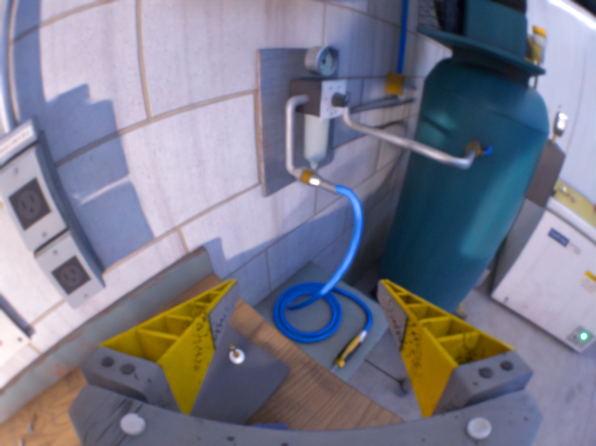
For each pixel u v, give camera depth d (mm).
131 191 341
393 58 748
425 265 916
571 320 925
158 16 231
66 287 244
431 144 730
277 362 389
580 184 1070
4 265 178
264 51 387
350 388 357
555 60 811
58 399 241
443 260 852
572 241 845
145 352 77
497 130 528
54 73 162
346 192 443
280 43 413
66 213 240
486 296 1480
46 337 263
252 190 555
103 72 221
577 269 846
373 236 1439
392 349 1252
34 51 116
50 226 204
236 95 409
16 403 156
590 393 565
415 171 848
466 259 808
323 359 642
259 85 422
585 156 952
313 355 652
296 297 758
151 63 268
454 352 73
